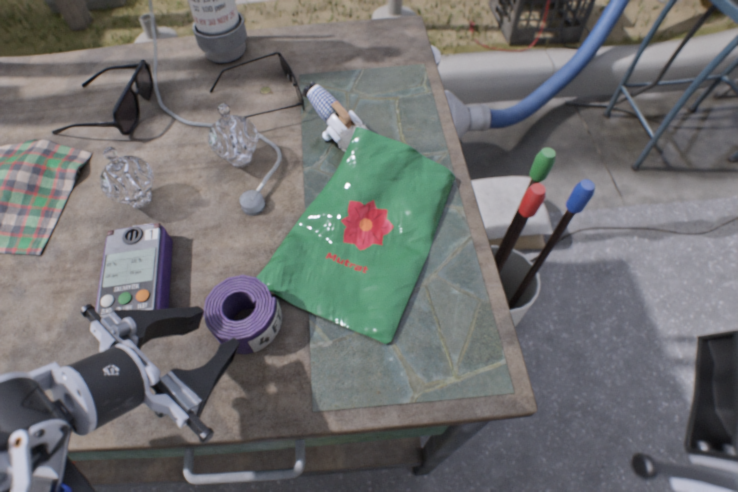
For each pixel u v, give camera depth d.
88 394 0.330
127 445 0.466
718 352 0.300
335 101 0.639
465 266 0.562
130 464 1.016
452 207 0.611
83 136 0.717
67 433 0.324
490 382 0.485
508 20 1.903
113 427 0.475
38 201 0.636
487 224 1.432
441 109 0.714
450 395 0.480
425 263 0.566
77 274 0.579
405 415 0.472
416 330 0.519
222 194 0.640
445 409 0.473
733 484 0.251
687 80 1.761
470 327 0.519
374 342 0.514
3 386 0.303
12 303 0.560
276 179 0.651
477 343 0.509
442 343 0.510
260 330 0.482
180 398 0.377
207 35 0.748
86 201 0.644
